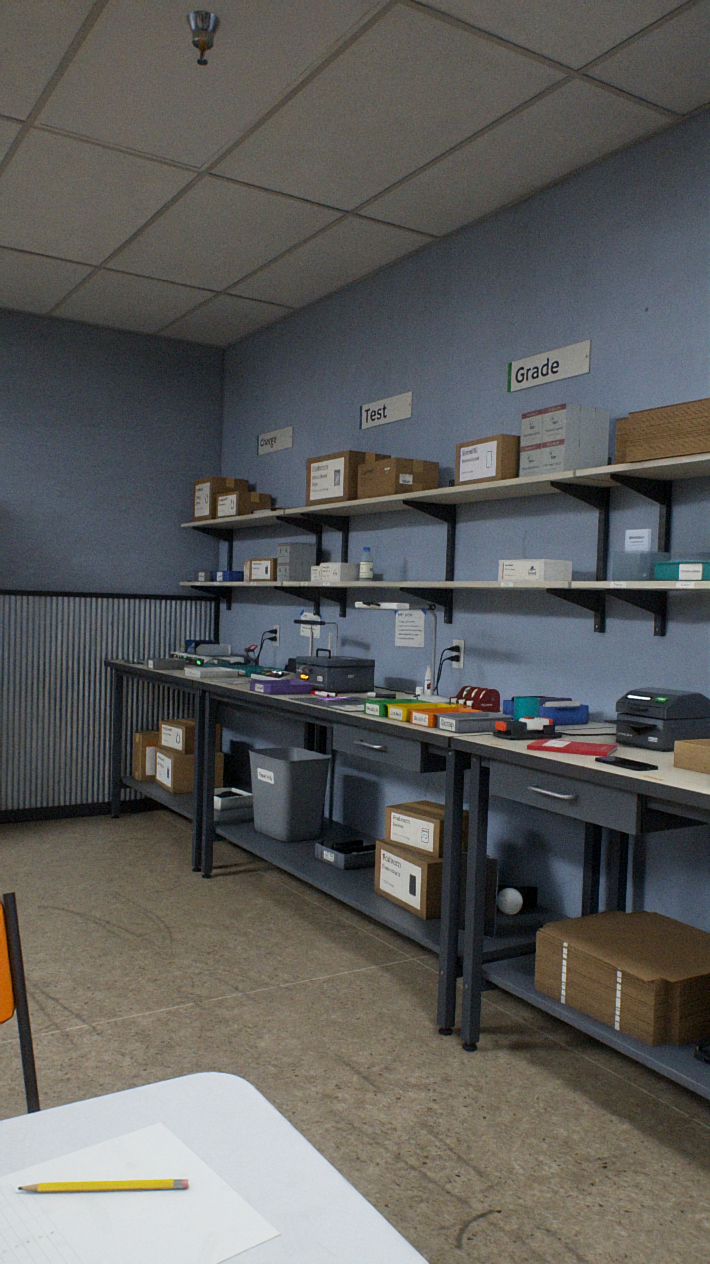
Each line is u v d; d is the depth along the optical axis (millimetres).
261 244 4144
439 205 3680
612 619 3210
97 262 4435
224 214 3833
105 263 4430
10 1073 2572
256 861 4720
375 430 4440
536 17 2488
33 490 5330
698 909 2913
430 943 3019
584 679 3317
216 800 4795
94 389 5476
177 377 5728
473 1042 2785
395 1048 2787
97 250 4280
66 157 3374
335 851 3826
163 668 4914
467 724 2858
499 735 2772
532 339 3547
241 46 2656
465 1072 2657
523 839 3575
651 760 2453
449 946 2867
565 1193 2123
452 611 3945
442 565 4003
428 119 3029
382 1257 797
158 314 5227
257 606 5470
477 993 2783
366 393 4507
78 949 3481
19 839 4993
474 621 3824
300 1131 2336
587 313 3313
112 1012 2966
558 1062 2733
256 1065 2659
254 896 4165
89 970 3290
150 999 3070
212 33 2536
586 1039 2885
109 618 5572
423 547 4117
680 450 2622
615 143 3147
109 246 4226
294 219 3860
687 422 2604
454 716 2968
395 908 3332
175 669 4944
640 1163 2247
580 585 2951
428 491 3618
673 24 2499
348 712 3296
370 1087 2559
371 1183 2136
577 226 3355
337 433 4729
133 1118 997
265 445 5383
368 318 4495
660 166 3049
